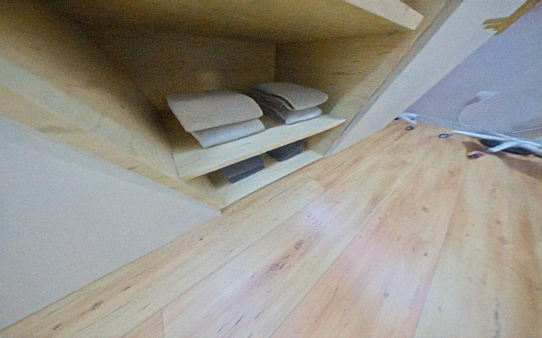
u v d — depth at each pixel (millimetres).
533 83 743
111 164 108
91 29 239
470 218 448
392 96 358
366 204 482
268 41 383
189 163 205
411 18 183
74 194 96
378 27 197
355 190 534
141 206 148
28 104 64
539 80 727
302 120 344
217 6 136
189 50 331
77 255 155
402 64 251
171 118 352
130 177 120
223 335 247
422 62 276
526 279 322
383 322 264
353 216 443
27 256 117
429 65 319
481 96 874
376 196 512
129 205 136
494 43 765
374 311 275
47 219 100
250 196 498
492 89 846
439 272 329
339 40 293
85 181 93
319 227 411
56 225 108
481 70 839
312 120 366
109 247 179
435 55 285
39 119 70
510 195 533
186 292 290
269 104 356
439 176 613
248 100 227
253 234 390
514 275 328
